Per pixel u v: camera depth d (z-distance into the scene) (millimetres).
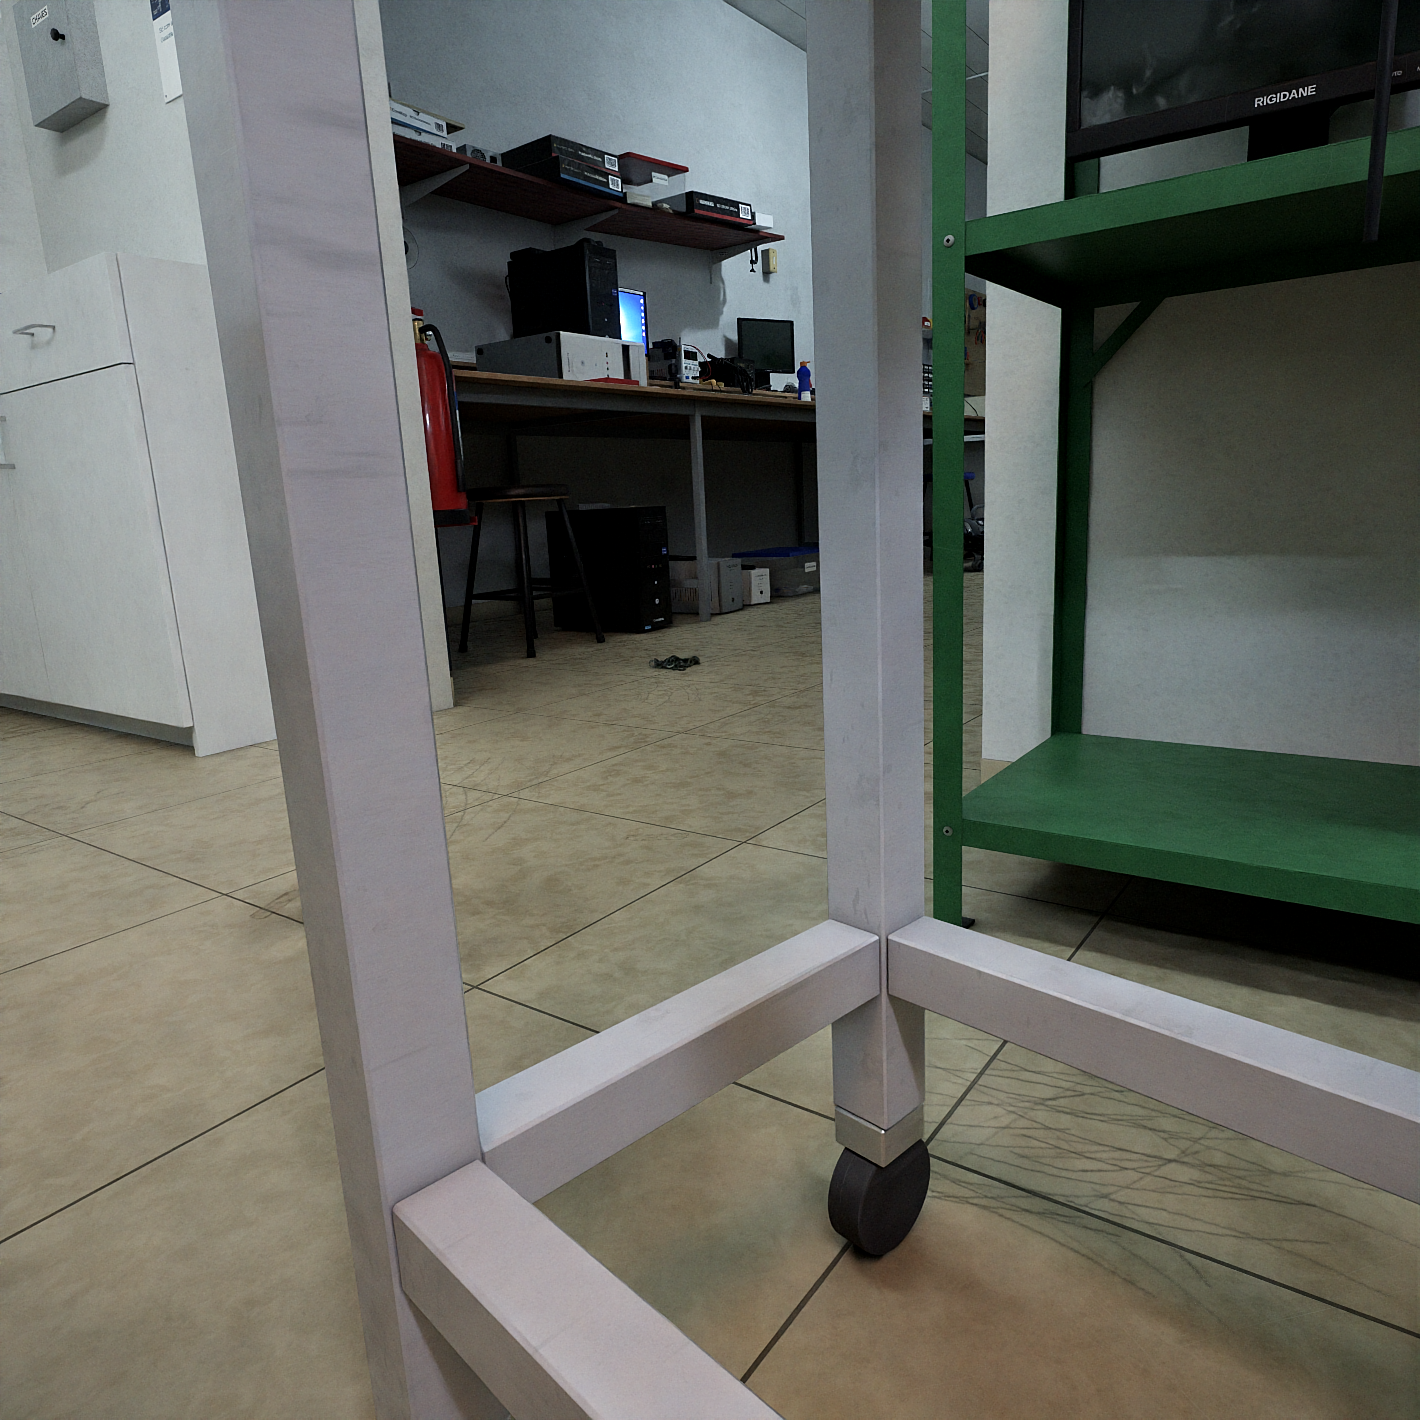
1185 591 1177
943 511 918
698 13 4726
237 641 1944
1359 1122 374
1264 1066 396
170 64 2147
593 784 1587
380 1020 331
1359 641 1085
